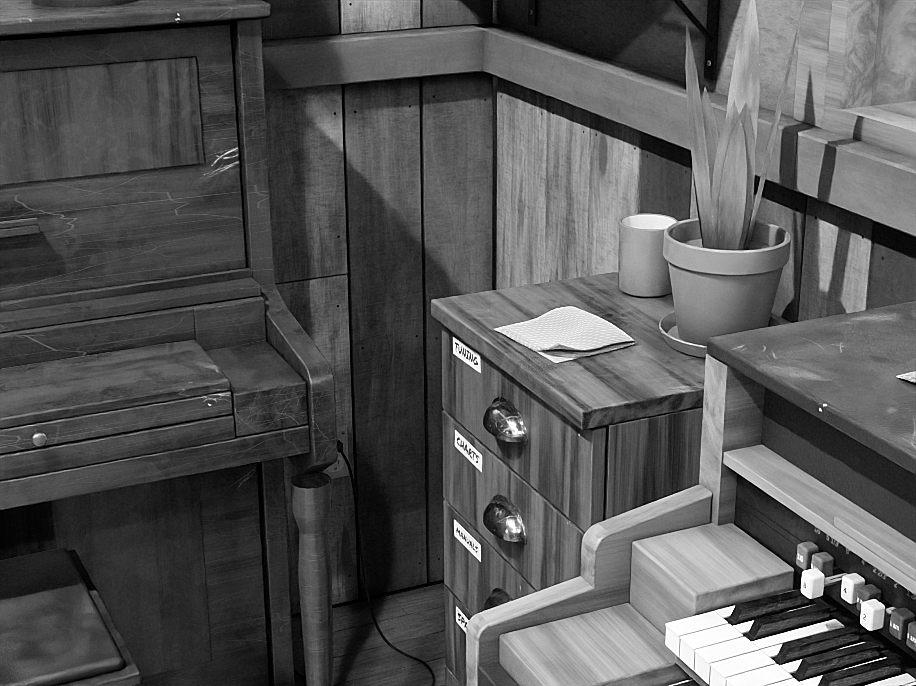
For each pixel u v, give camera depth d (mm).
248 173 2151
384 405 2859
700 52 2129
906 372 1333
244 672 2427
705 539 1429
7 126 2006
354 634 2860
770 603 1337
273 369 2069
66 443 1915
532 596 1424
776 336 1419
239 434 2008
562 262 2608
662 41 2215
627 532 1424
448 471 2100
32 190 2047
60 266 2093
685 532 1443
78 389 1952
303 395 2030
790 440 1400
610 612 1432
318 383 2021
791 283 2011
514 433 1848
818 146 1839
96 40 2026
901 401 1271
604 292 2049
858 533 1258
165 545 2294
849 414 1246
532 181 2668
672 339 1829
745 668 1259
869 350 1384
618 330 1868
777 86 1978
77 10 2015
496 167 2836
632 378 1757
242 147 2144
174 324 2111
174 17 2020
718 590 1345
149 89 2070
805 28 1888
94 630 1923
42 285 2090
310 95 2602
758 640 1300
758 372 1349
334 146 2650
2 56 1982
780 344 1399
